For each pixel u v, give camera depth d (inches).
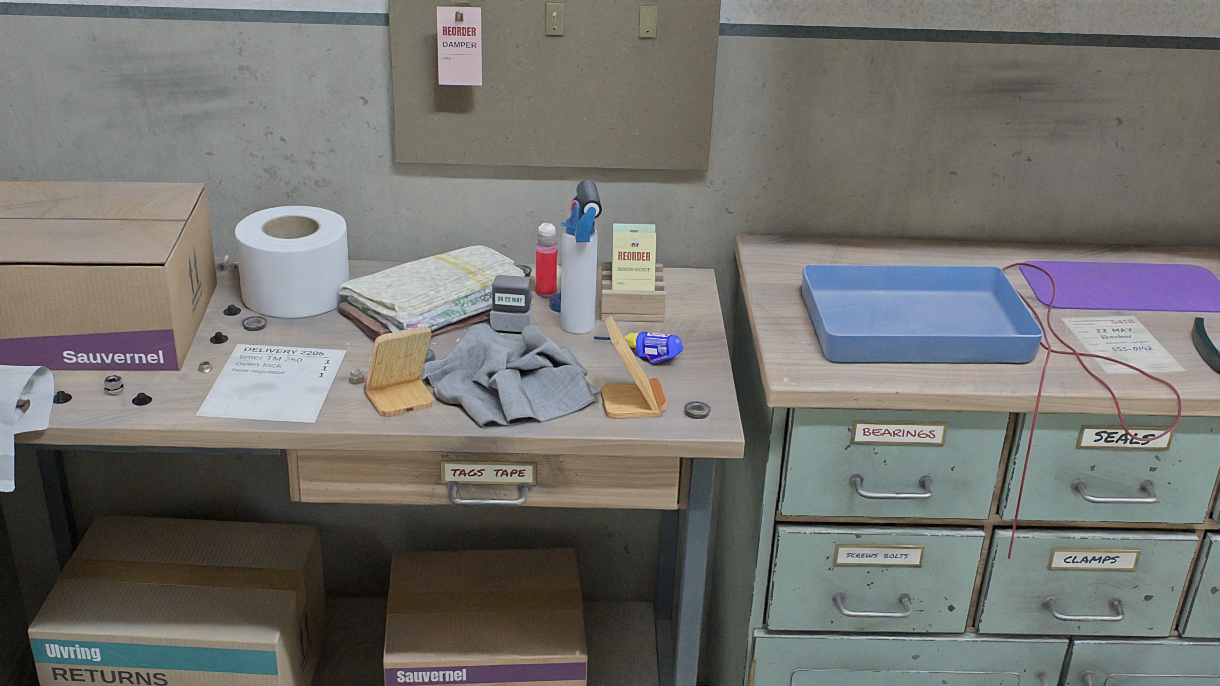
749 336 79.17
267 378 71.31
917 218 83.24
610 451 68.04
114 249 69.56
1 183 76.13
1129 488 71.45
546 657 81.12
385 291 76.21
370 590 96.71
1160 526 73.59
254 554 85.27
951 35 77.74
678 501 71.84
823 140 80.72
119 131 79.93
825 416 69.06
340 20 76.90
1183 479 71.22
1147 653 77.00
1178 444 70.15
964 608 75.25
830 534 72.67
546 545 94.97
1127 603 75.22
